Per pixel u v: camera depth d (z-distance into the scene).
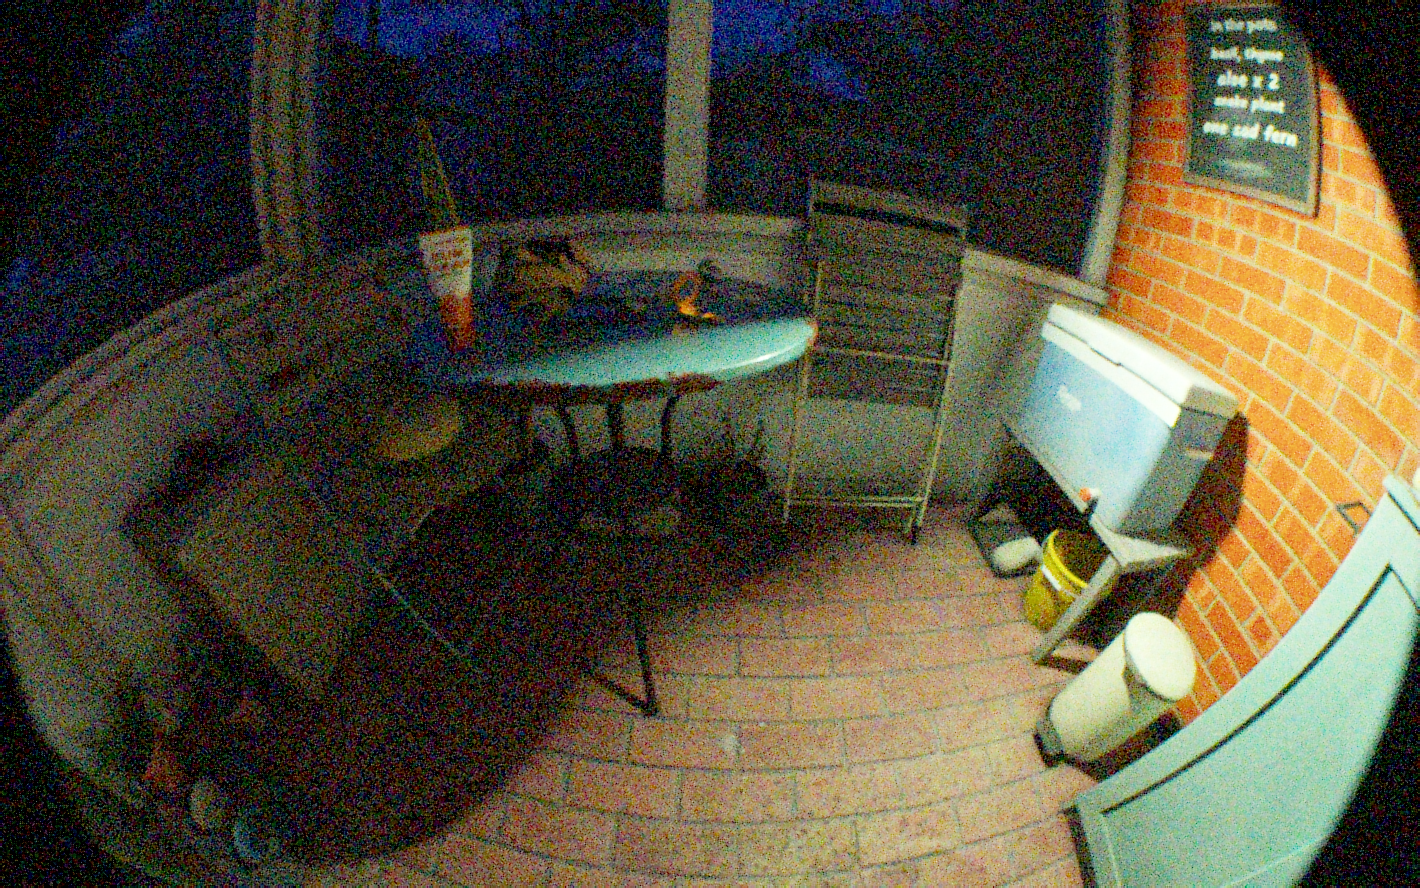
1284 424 0.335
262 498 0.559
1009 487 1.327
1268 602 0.335
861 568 1.114
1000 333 1.031
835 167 0.869
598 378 0.366
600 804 0.597
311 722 0.580
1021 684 0.769
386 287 0.730
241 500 0.494
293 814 0.389
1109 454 0.651
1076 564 0.916
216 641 0.548
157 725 0.302
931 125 2.403
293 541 0.637
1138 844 0.264
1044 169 0.779
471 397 0.362
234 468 0.519
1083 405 0.732
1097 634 0.846
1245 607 0.398
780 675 0.849
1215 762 0.206
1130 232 0.743
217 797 0.308
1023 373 1.092
